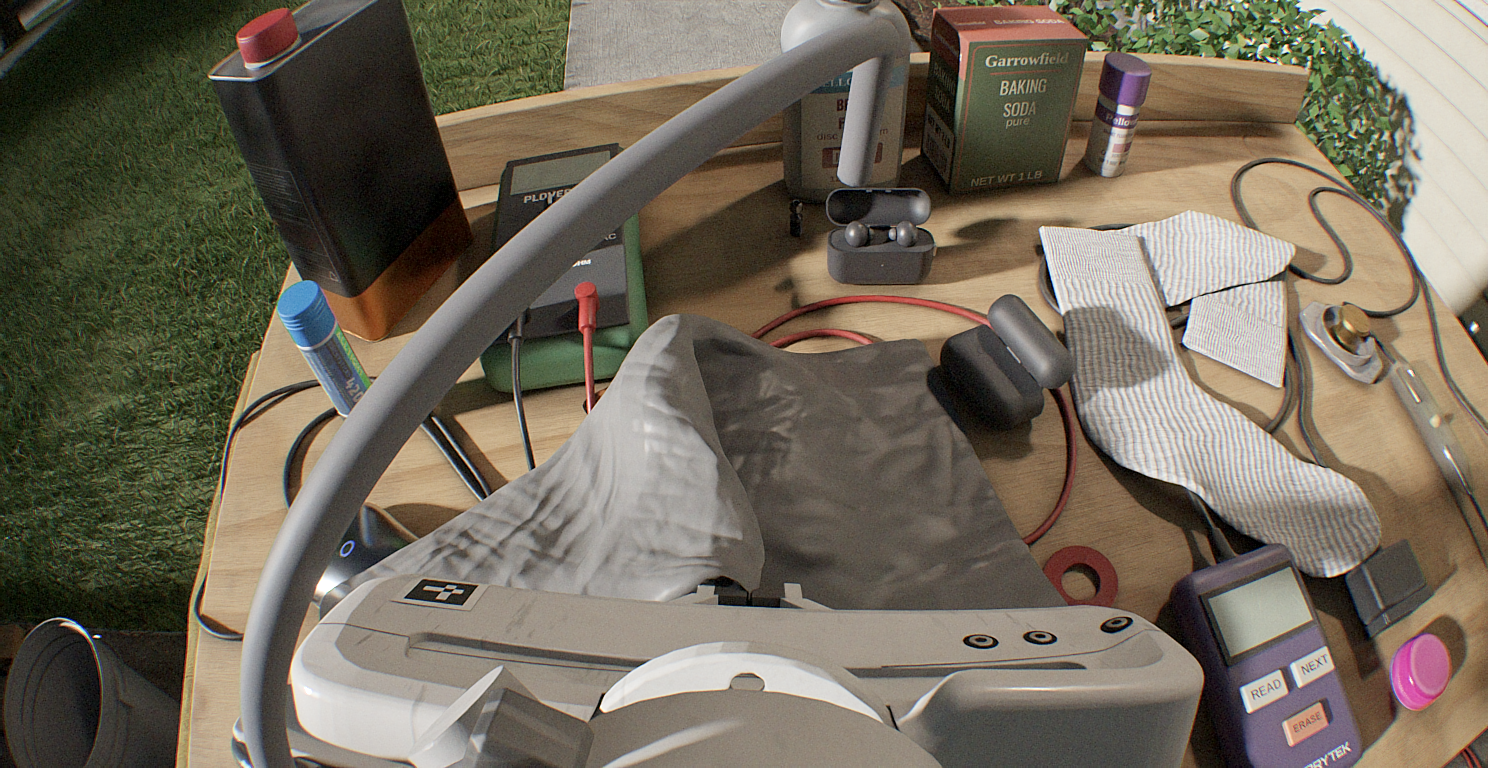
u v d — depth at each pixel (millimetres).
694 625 174
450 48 2648
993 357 390
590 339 373
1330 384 394
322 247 386
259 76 300
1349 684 272
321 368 353
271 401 417
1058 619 179
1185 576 307
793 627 176
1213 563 328
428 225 453
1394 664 270
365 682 125
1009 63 440
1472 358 400
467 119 498
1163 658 134
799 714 95
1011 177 511
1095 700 120
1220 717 265
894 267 441
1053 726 120
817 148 471
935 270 466
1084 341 416
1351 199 522
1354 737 236
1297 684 260
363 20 345
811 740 89
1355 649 284
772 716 93
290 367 435
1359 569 295
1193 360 412
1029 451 378
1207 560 330
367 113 374
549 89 2327
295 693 125
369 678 127
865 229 432
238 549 350
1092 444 379
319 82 334
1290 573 295
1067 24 447
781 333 436
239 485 377
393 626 153
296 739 119
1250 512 338
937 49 468
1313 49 1140
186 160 2303
